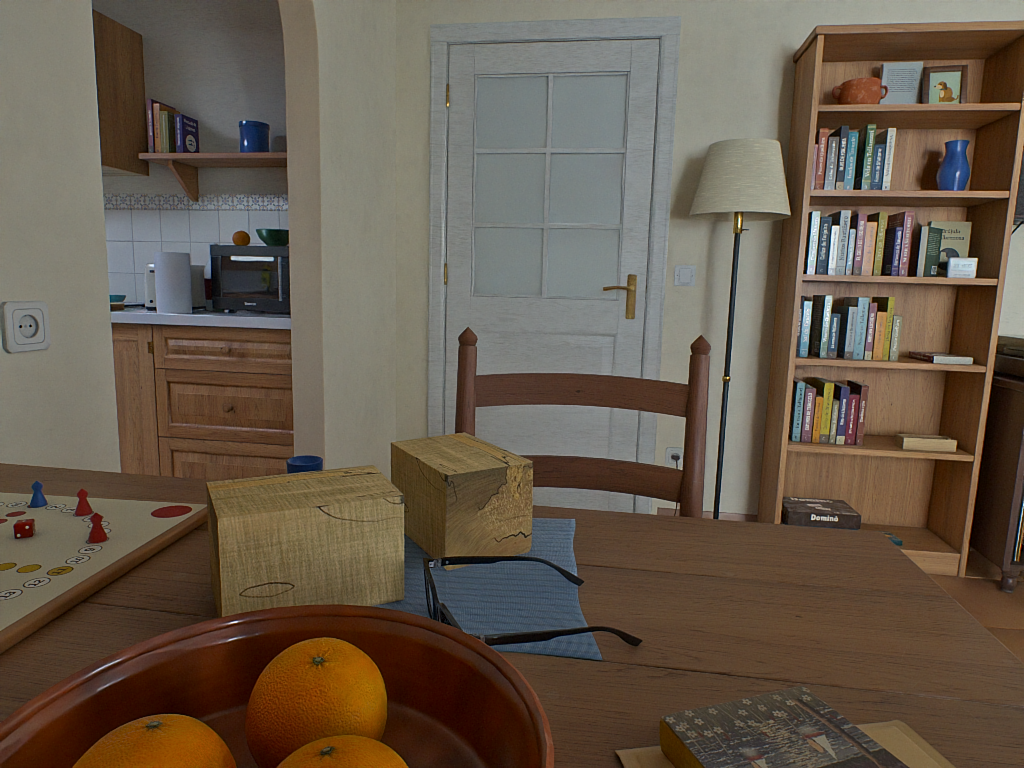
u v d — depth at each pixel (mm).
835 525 2536
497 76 2752
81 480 893
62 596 546
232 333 2443
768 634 540
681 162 2682
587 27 2652
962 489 2460
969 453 2424
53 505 759
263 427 2487
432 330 2936
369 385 2686
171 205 3046
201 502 784
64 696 346
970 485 2406
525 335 2896
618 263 2786
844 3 2507
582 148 2740
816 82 2291
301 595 535
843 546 733
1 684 445
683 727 377
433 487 654
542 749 308
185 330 2471
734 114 2624
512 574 639
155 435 2556
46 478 897
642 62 2651
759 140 2319
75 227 1193
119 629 520
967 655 515
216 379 2481
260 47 2883
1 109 1038
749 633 541
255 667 421
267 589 521
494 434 2978
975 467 2392
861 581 645
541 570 649
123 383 2546
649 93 2664
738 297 2723
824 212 2607
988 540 2381
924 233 2343
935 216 2547
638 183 2722
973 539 2479
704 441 990
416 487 692
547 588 611
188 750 285
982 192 2263
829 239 2416
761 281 2700
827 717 391
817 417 2511
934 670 493
